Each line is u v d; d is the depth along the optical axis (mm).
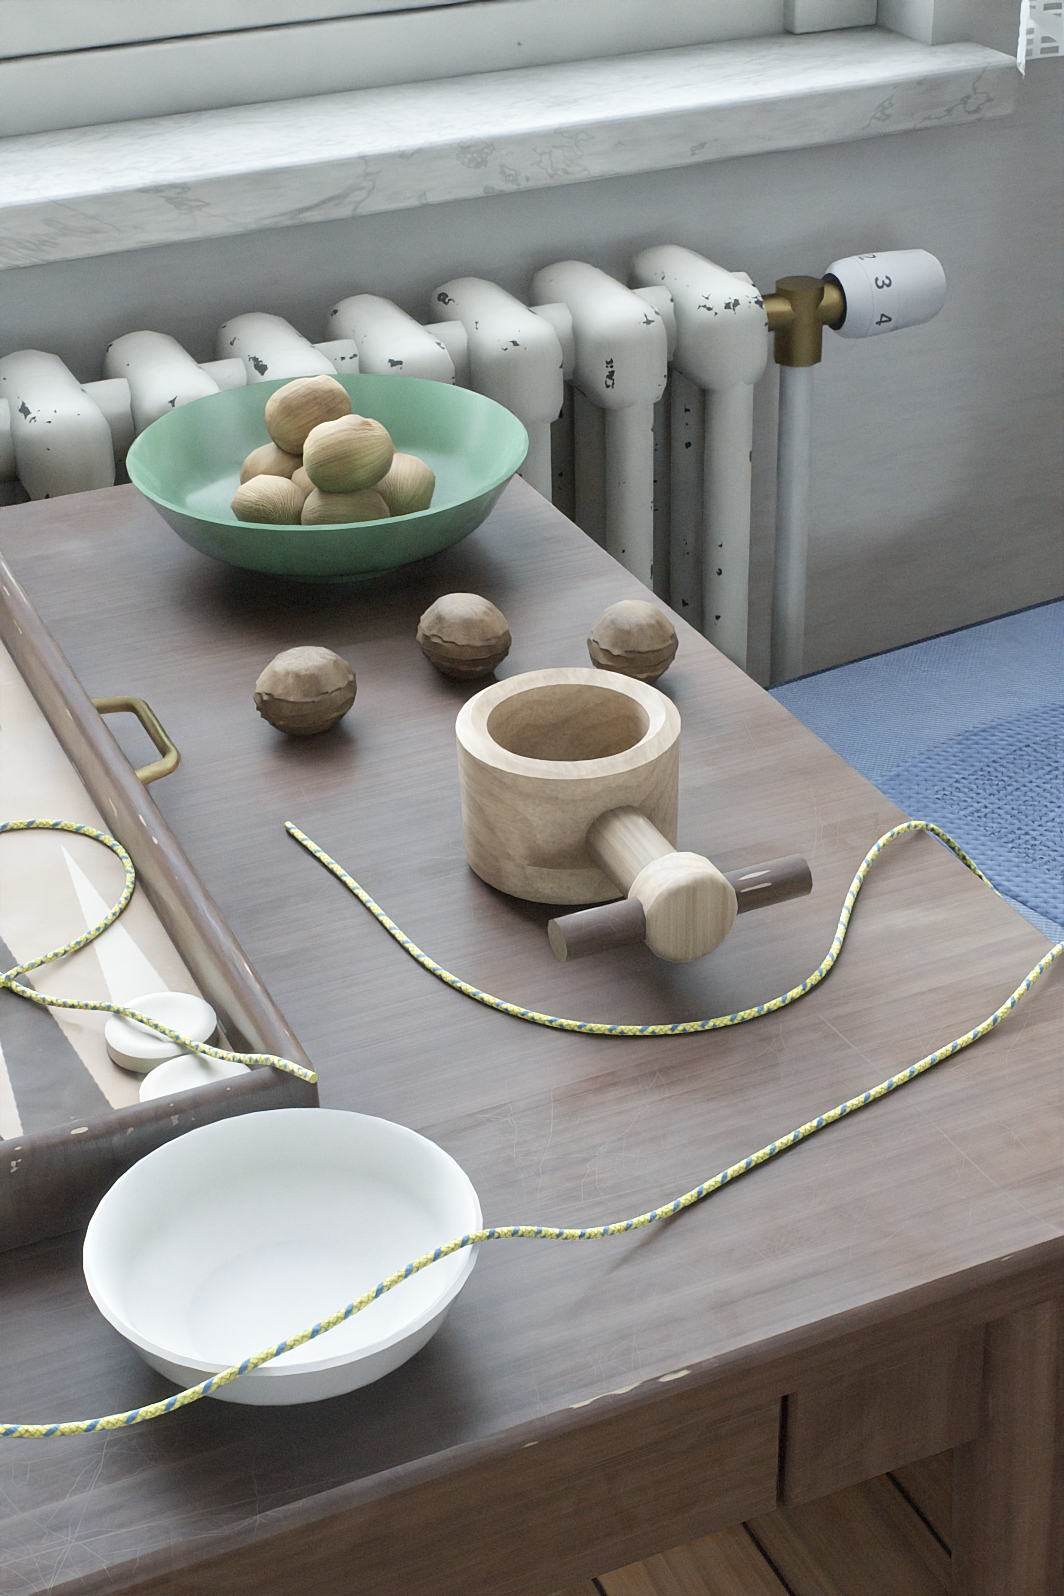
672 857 718
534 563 1002
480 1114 683
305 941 761
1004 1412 720
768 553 1499
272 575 997
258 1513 556
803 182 1384
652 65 1351
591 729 805
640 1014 723
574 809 749
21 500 1217
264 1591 630
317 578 988
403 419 1064
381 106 1287
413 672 919
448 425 1053
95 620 964
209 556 972
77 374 1255
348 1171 632
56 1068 692
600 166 1269
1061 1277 635
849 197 1402
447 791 840
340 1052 710
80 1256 634
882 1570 1366
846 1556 1375
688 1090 690
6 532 1041
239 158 1205
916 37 1389
